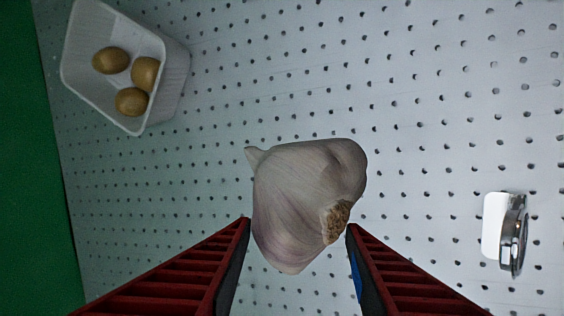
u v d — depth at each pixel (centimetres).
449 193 44.9
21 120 70.3
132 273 70.7
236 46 54.2
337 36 47.5
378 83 46.1
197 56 57.4
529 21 38.6
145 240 67.9
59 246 75.3
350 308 51.9
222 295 12.7
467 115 42.3
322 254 52.6
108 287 74.3
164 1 58.7
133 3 61.6
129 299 11.3
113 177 69.4
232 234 18.1
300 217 17.9
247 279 59.0
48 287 72.5
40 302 71.1
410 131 45.2
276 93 52.4
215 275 13.1
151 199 65.8
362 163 18.8
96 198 72.3
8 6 69.5
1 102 67.9
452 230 44.7
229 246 16.0
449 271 45.4
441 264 45.7
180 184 62.4
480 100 41.5
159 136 63.0
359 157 18.7
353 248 17.7
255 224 18.7
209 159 59.1
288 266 18.6
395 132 46.0
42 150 73.0
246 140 55.9
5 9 69.1
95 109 69.0
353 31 46.6
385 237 48.9
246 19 53.1
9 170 68.3
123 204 69.2
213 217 60.3
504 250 35.1
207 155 59.1
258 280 58.1
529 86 39.4
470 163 42.8
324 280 53.1
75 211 75.7
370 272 14.3
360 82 47.1
